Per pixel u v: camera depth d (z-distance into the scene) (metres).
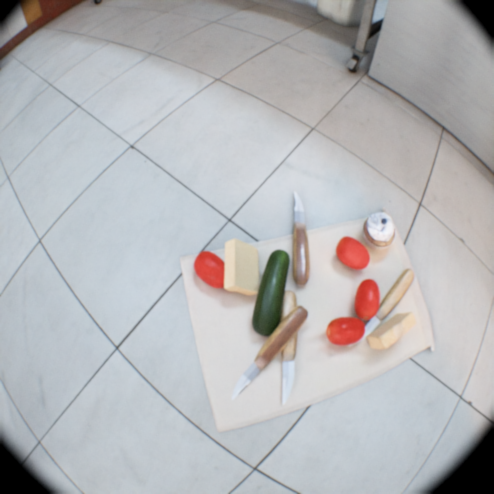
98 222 0.584
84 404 0.417
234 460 0.387
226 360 0.464
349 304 0.502
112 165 0.652
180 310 0.507
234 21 0.996
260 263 0.539
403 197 0.611
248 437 0.407
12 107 0.835
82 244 0.562
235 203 0.601
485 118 0.565
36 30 1.330
